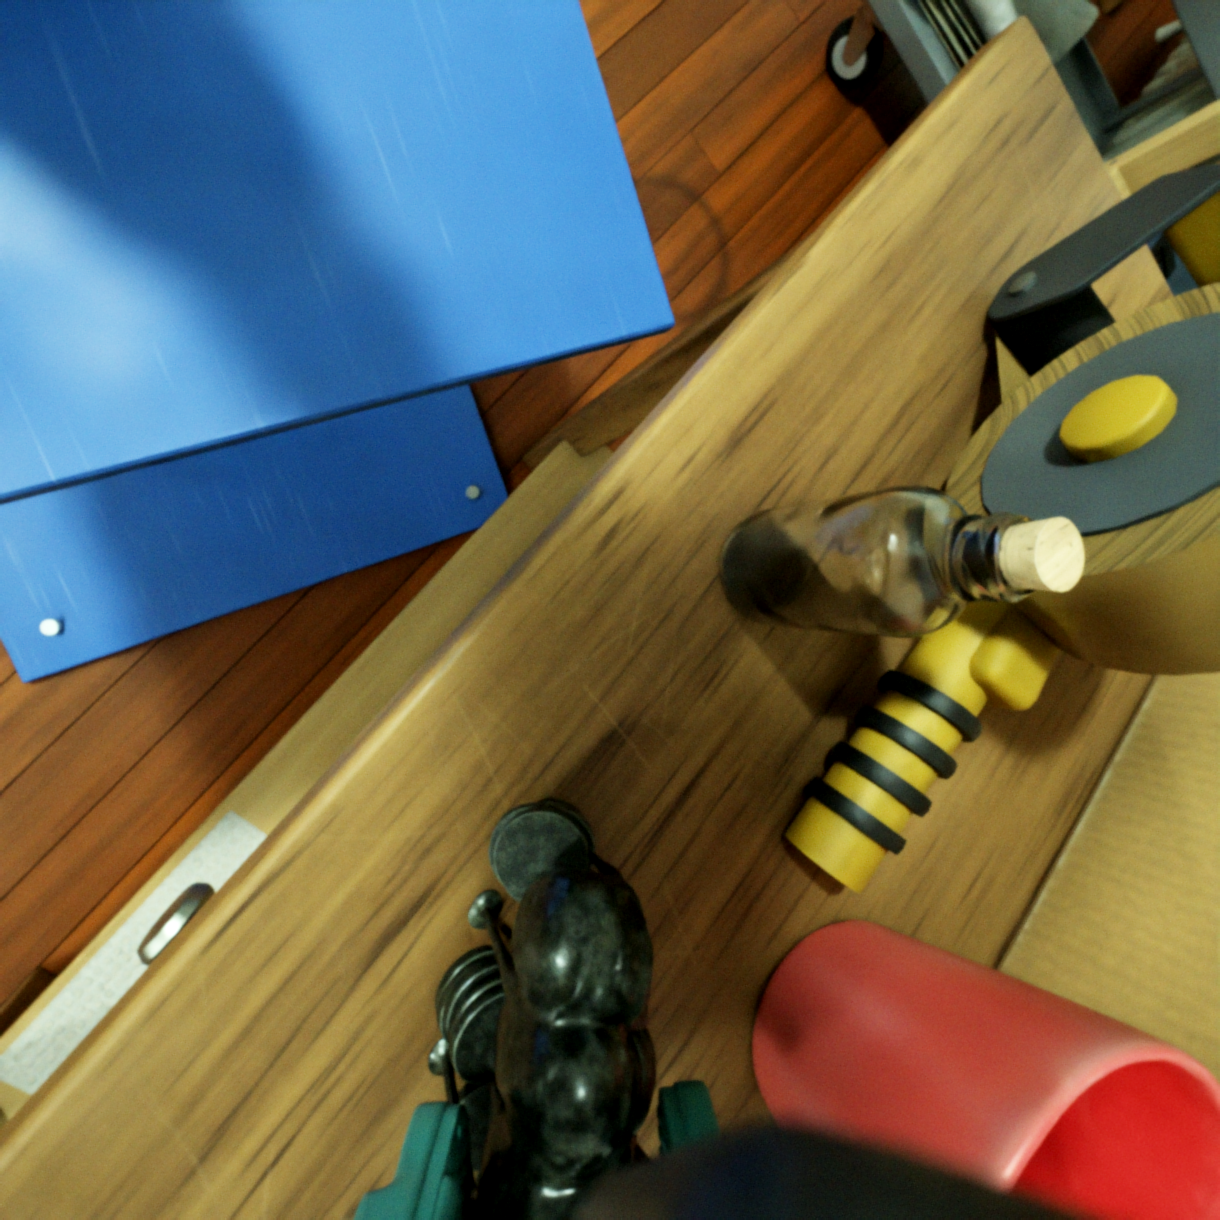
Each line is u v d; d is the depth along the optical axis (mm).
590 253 311
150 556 771
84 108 237
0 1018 662
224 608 801
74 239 237
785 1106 200
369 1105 180
